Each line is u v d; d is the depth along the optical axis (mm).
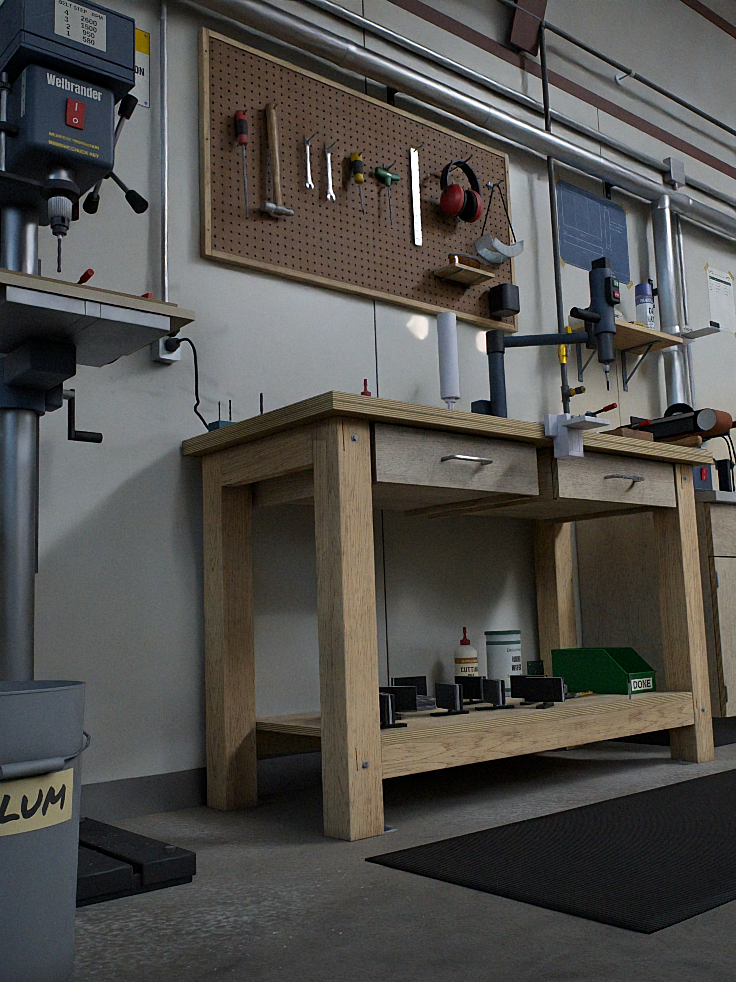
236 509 2363
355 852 1804
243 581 2351
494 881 1556
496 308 3172
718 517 3023
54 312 1625
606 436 2522
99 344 1816
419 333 3018
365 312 2883
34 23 1716
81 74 1791
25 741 1130
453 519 3014
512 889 1507
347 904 1472
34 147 1722
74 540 2211
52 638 2150
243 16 2607
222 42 2628
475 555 3058
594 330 2616
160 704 2299
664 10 4282
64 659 2161
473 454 2251
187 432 2438
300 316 2720
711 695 2956
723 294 4289
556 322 3477
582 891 1481
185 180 2527
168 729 2304
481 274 3053
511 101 3468
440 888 1542
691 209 3995
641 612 3167
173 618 2349
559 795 2298
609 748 3062
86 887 1507
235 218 2584
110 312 1678
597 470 2554
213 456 2377
